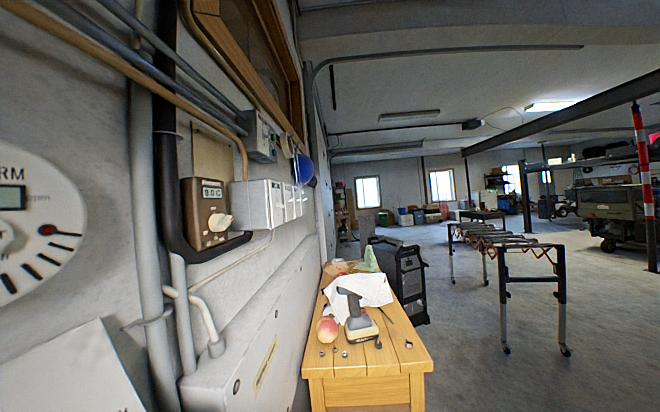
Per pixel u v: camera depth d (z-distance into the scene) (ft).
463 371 3.900
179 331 0.755
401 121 12.604
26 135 0.395
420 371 1.553
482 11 4.234
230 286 1.217
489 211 12.452
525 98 10.024
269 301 1.377
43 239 0.361
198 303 0.869
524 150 24.922
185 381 0.725
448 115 12.061
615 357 3.410
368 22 4.396
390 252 5.911
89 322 0.461
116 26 0.612
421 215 23.494
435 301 6.807
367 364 1.600
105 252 0.555
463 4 4.265
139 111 0.646
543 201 18.522
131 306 0.612
